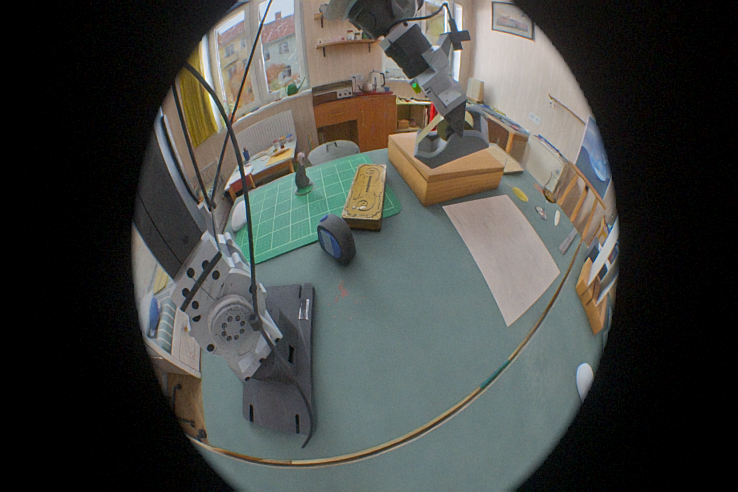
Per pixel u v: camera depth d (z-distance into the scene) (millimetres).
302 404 178
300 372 204
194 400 511
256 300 121
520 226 370
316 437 159
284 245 350
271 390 183
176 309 625
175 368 474
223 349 100
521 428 125
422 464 135
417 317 261
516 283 277
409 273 308
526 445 101
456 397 186
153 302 410
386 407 188
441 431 160
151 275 610
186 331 653
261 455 123
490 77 1488
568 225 381
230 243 129
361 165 473
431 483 113
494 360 206
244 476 84
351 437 163
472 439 143
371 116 1624
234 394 172
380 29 127
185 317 698
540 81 810
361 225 358
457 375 204
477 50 1422
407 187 457
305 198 442
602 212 526
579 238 341
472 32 1291
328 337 246
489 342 224
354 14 112
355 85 1674
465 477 107
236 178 1280
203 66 592
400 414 181
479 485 90
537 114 1075
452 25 122
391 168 518
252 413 160
